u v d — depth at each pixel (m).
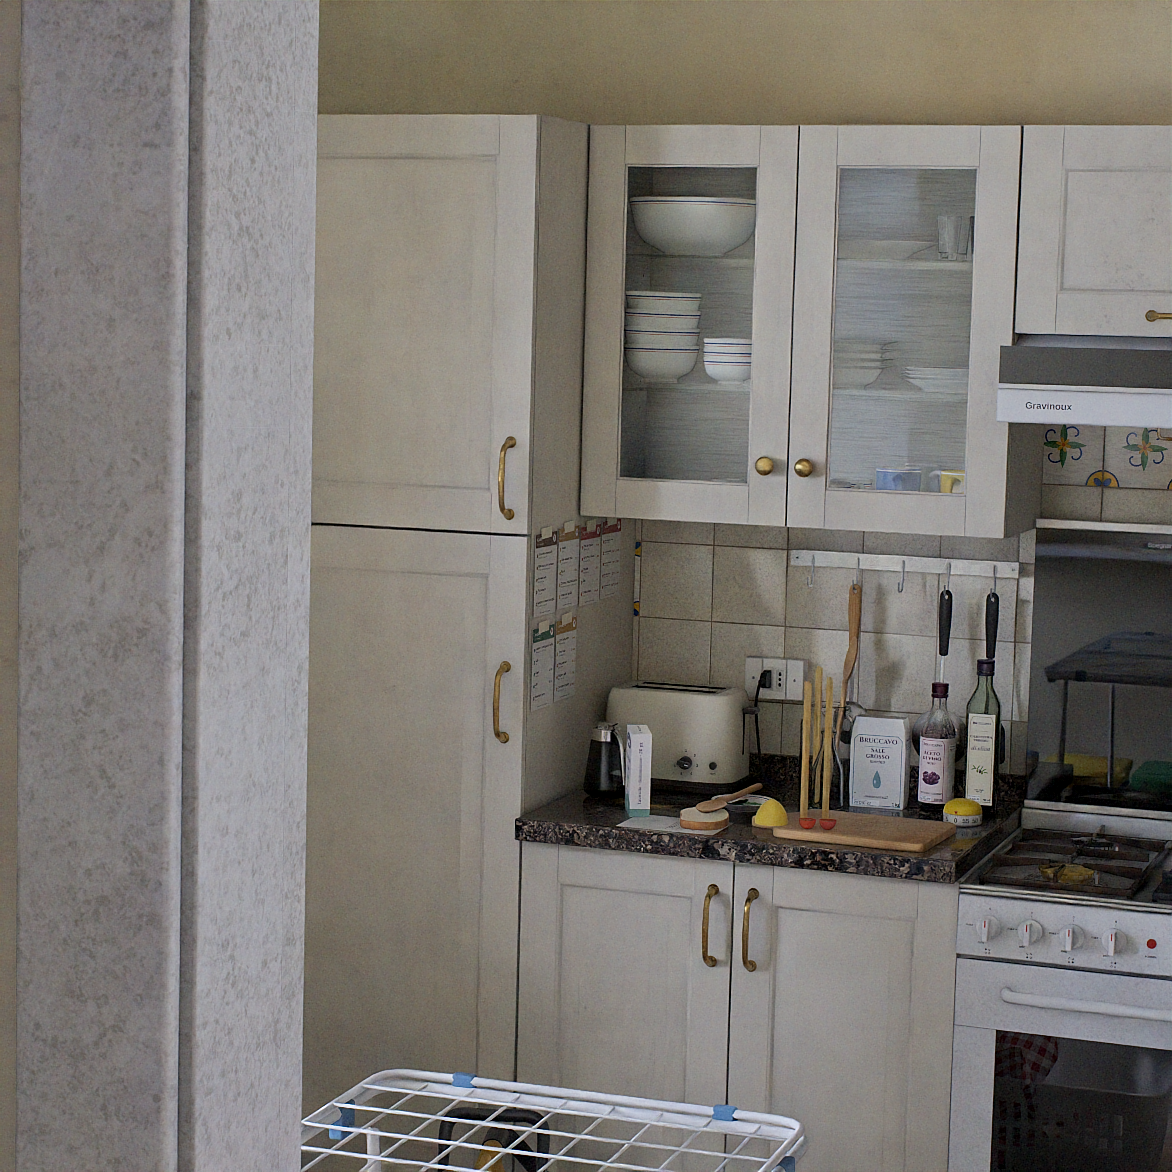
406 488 4.822
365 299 4.819
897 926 4.577
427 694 4.843
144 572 1.018
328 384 4.859
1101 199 4.593
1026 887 4.528
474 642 4.806
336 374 4.852
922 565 5.052
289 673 1.126
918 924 4.557
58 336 1.023
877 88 5.049
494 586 4.778
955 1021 4.524
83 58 1.009
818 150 4.758
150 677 1.021
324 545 4.889
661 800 4.970
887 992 4.587
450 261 4.755
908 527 4.760
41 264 1.023
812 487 4.815
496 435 4.751
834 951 4.614
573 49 5.254
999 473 4.694
